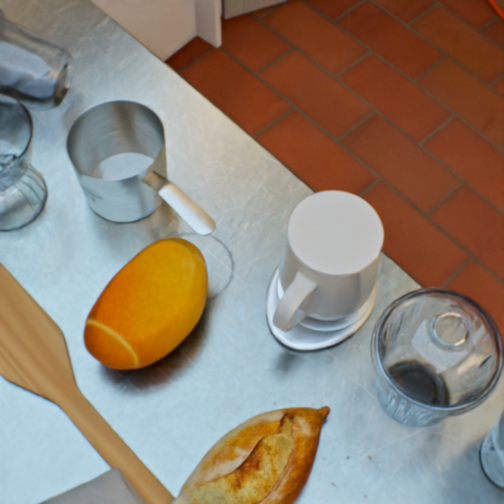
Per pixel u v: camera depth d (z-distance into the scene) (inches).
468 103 75.26
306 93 75.47
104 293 25.03
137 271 25.47
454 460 24.86
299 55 77.85
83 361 26.39
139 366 25.00
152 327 24.42
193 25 73.67
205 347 26.70
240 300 27.56
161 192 26.05
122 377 26.14
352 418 25.55
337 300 24.86
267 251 28.50
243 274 28.05
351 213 24.43
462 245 67.61
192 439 25.16
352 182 70.58
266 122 73.71
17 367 25.95
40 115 31.43
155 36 69.84
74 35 33.59
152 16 67.55
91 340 24.56
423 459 24.88
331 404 25.78
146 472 24.34
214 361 26.47
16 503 23.99
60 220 29.04
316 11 80.94
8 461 24.65
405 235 68.02
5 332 26.55
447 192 70.21
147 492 24.03
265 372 26.30
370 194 69.99
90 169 29.82
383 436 25.26
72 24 33.93
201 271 25.80
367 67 77.22
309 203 24.58
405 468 24.74
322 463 24.82
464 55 78.35
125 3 63.38
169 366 26.36
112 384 26.02
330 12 80.90
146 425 25.36
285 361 26.49
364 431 25.34
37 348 26.29
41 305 27.37
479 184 70.69
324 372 26.32
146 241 28.65
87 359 26.43
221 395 25.90
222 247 28.56
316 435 23.95
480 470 24.68
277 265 28.23
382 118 74.13
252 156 30.49
